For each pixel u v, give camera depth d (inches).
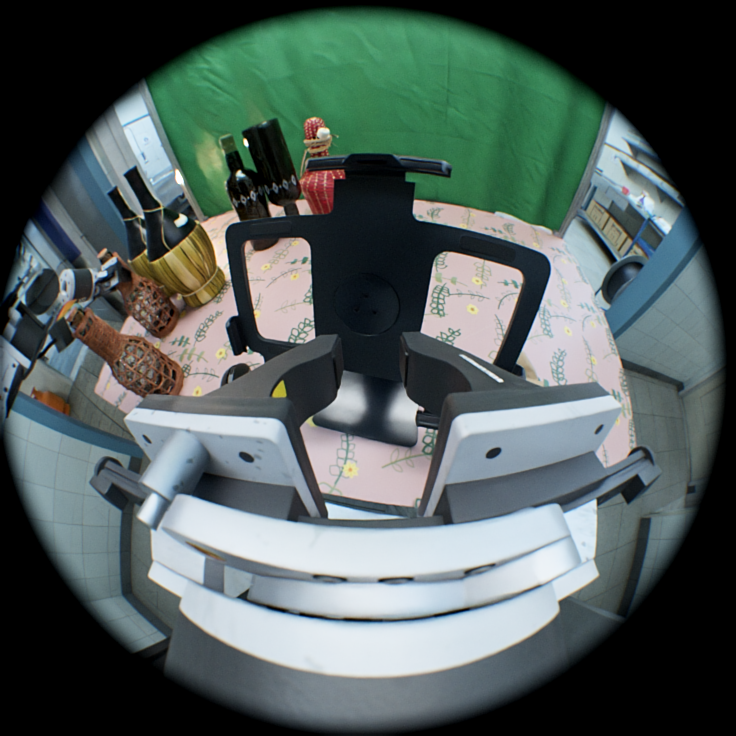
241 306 7.20
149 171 60.63
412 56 6.76
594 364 12.05
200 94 8.39
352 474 10.80
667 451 24.78
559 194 15.30
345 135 16.45
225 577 14.76
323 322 6.84
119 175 15.99
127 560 24.36
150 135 45.03
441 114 12.39
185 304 17.43
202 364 14.26
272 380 2.60
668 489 19.56
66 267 28.37
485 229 19.21
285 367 2.91
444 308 14.74
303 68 8.46
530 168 14.36
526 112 8.75
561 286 15.51
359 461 11.07
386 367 7.28
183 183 19.08
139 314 12.67
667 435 26.78
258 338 7.90
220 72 6.66
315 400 3.38
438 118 12.89
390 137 15.74
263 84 9.47
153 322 14.06
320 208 18.51
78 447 20.40
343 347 7.23
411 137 15.46
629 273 27.59
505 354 5.90
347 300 6.22
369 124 14.71
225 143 9.66
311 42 5.46
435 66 7.38
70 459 17.81
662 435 27.53
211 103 10.14
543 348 12.97
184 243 11.75
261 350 8.23
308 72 8.95
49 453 12.88
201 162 17.86
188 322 16.30
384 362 7.19
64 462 16.14
